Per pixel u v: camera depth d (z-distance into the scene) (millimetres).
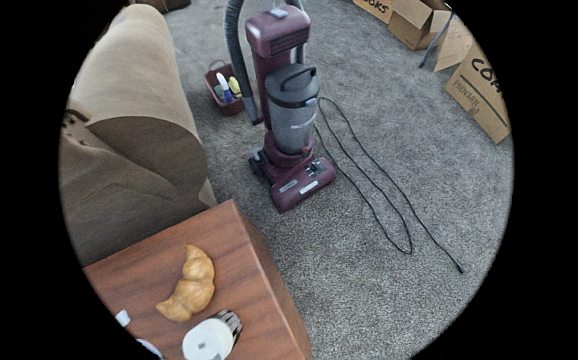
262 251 562
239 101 1085
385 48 1444
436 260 803
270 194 899
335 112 1168
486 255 788
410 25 1346
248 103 619
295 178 903
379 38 1506
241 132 1123
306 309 745
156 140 353
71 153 206
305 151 696
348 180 978
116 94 295
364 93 1231
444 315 695
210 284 318
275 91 479
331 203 932
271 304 326
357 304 749
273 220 903
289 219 909
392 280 780
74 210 334
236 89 1156
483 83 976
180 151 409
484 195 923
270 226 897
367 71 1325
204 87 1292
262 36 382
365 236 862
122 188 360
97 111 269
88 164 245
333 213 916
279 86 476
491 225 850
